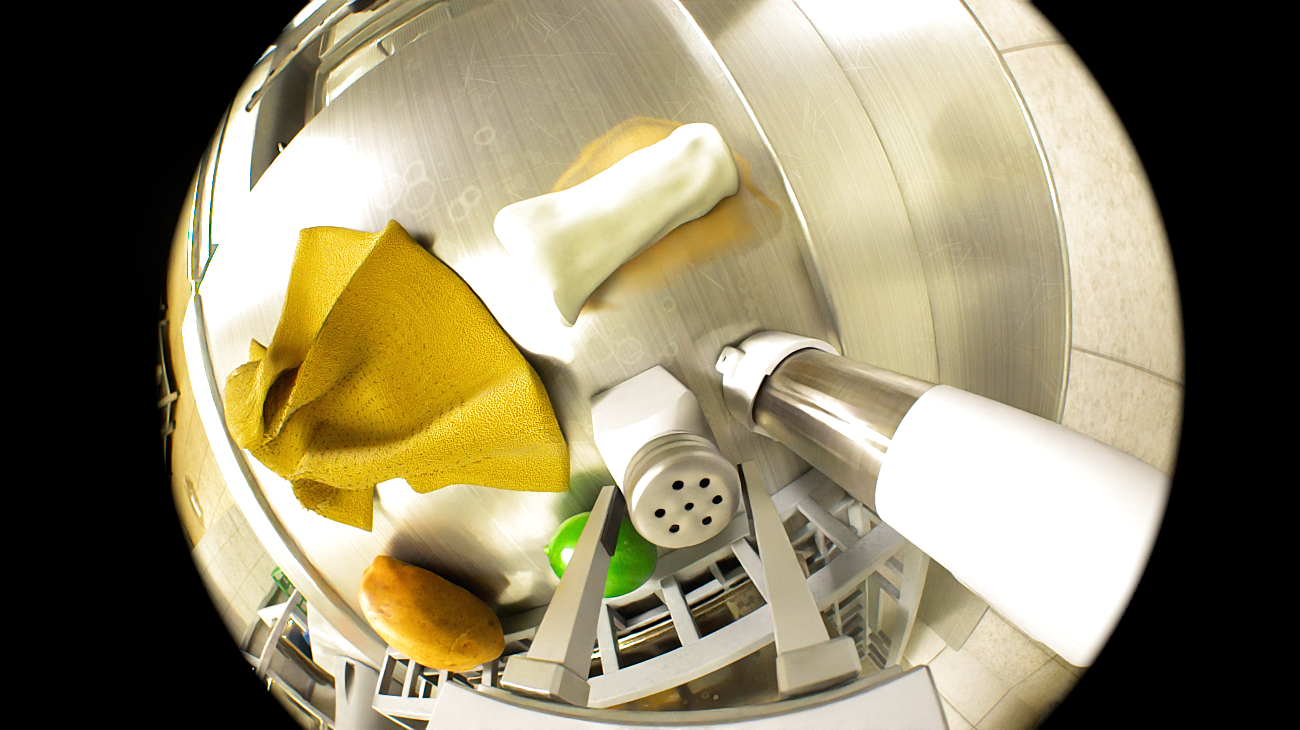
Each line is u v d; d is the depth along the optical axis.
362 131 0.114
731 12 0.143
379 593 0.129
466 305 0.161
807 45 0.160
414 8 0.157
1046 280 0.114
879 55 0.134
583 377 0.188
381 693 0.112
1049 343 0.126
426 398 0.158
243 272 0.093
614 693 0.128
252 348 0.099
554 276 0.124
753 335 0.205
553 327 0.179
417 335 0.156
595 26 0.139
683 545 0.113
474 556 0.192
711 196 0.148
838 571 0.154
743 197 0.190
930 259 0.212
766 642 0.140
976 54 0.068
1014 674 0.130
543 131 0.153
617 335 0.189
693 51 0.159
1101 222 0.054
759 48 0.155
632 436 0.130
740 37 0.150
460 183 0.147
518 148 0.152
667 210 0.138
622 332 0.189
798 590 0.072
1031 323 0.138
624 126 0.163
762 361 0.172
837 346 0.218
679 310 0.194
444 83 0.125
